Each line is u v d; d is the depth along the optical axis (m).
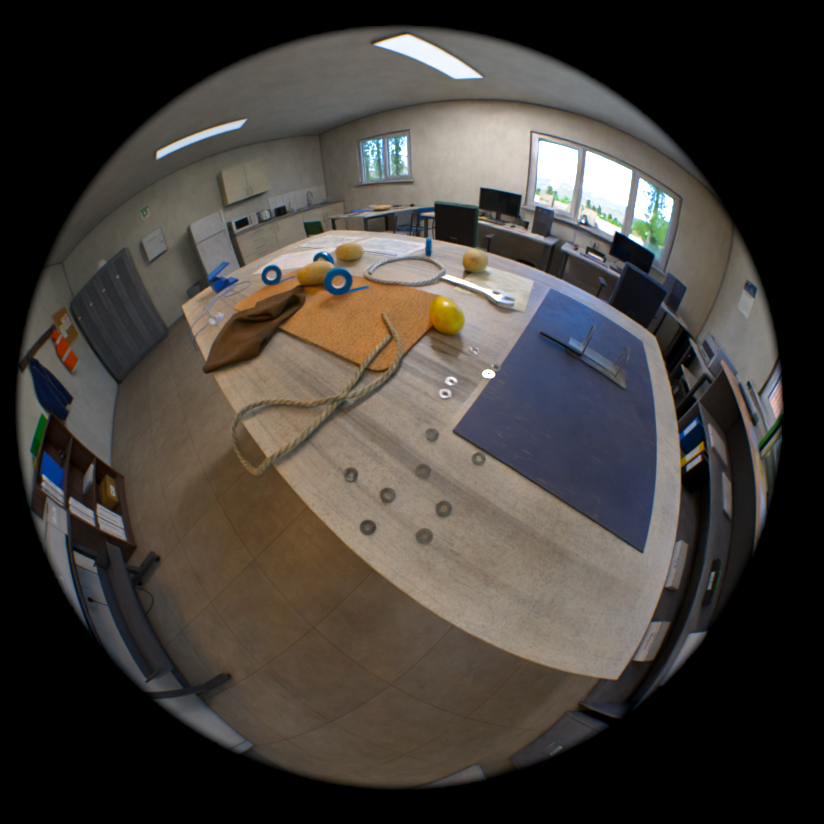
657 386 0.304
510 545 0.190
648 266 1.196
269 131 1.406
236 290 0.624
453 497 0.226
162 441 1.297
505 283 0.522
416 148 2.028
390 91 0.901
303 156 2.523
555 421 0.269
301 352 0.374
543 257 1.800
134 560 0.659
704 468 0.566
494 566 0.180
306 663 0.566
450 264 0.599
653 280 0.819
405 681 0.530
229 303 0.561
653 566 0.125
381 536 0.205
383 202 3.138
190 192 1.537
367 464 0.252
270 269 0.539
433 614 0.748
